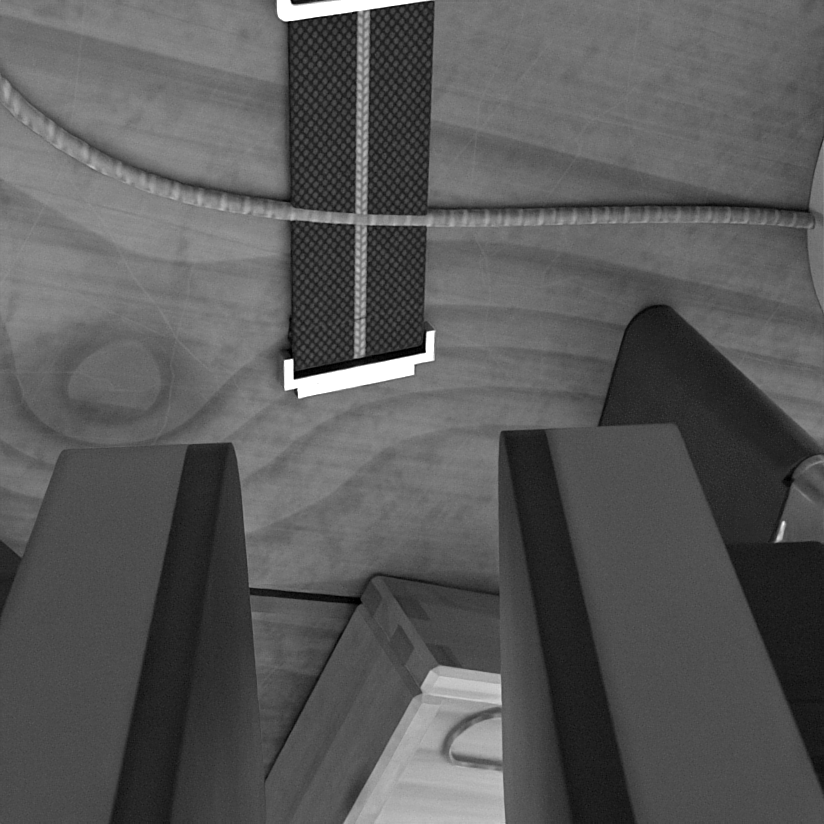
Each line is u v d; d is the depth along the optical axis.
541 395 0.310
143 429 0.285
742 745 0.051
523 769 0.068
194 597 0.061
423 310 0.288
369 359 0.291
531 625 0.061
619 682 0.054
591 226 0.294
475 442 0.311
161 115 0.257
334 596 0.325
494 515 0.322
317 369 0.289
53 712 0.055
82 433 0.282
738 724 0.052
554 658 0.056
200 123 0.260
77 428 0.281
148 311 0.274
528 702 0.064
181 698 0.055
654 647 0.056
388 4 0.257
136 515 0.067
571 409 0.314
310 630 0.322
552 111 0.279
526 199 0.287
